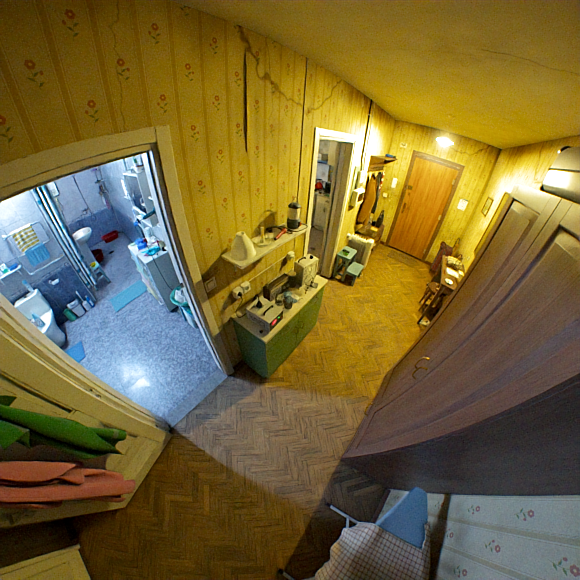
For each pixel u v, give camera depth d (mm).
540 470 256
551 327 256
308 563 792
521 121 785
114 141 472
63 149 358
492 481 399
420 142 2657
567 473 201
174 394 1759
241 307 1644
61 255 1883
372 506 1086
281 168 1253
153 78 446
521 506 305
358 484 1234
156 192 745
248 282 1522
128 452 966
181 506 1029
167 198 768
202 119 687
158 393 1739
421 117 1935
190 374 1947
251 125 894
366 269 3492
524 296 388
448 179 2702
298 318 1793
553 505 224
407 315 2698
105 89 360
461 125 1609
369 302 2874
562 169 354
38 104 249
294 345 2095
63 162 376
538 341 281
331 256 2979
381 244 4259
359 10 374
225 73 620
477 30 290
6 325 376
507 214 631
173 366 1991
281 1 365
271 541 911
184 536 863
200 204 923
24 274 1535
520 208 525
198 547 821
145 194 1647
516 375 312
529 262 403
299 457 1426
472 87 681
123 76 374
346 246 3165
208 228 1037
